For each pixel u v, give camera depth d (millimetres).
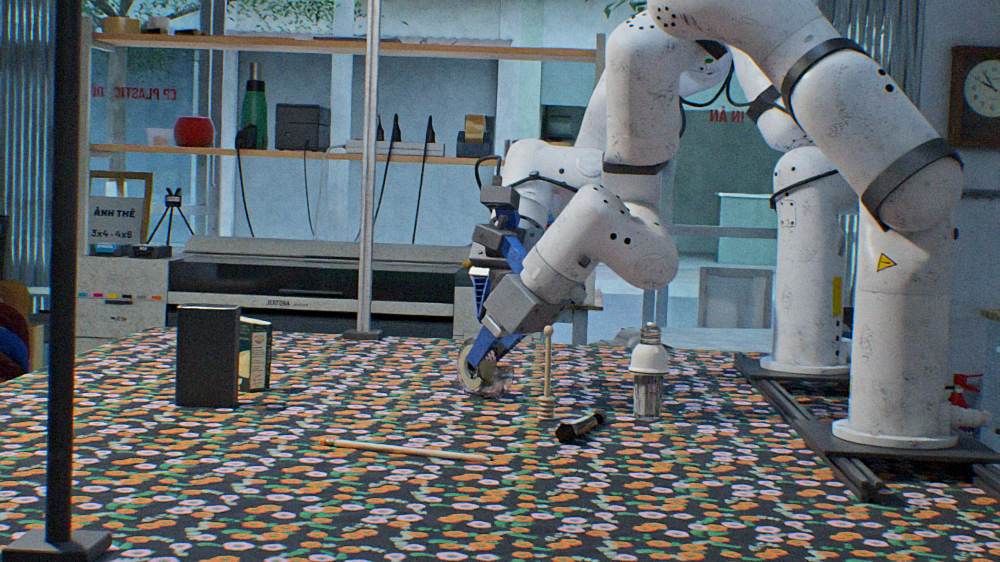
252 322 1779
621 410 1757
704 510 1245
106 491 1228
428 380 1942
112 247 3225
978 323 5307
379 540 1102
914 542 1162
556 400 1814
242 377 1785
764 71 1491
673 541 1134
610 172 1750
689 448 1527
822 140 1387
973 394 5324
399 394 1813
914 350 1438
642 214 1764
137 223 5208
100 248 3226
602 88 2025
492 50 3788
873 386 1454
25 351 3965
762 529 1185
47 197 5468
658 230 1734
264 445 1453
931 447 1433
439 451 1424
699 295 5077
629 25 1605
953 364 5321
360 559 1047
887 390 1446
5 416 1556
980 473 1374
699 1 1469
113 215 5219
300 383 1871
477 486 1304
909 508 1284
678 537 1148
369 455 1424
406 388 1864
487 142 3811
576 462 1430
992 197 5230
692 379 2052
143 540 1076
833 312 1974
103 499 1199
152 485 1257
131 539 1077
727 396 1904
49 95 5443
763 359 2024
